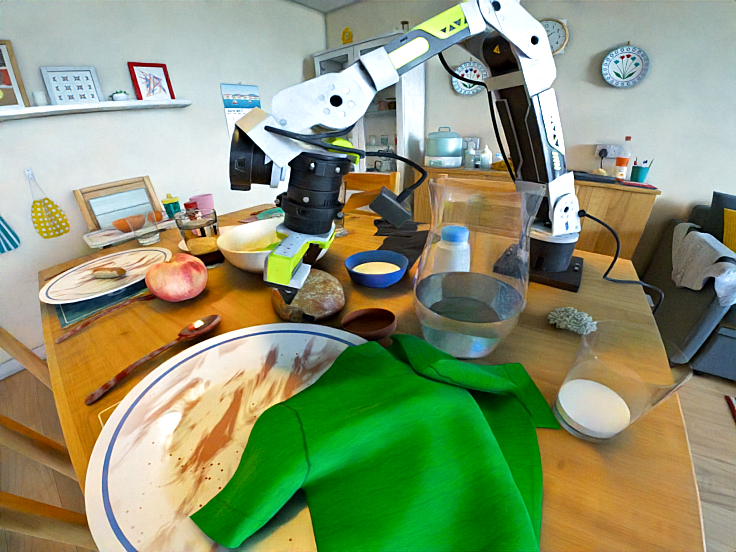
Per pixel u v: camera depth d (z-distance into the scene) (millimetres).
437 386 228
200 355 280
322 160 255
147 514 137
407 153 1951
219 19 1412
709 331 841
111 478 153
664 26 963
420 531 131
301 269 301
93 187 1094
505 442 197
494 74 309
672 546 110
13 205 988
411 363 263
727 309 782
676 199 1312
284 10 1707
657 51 1041
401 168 1973
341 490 160
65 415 220
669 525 121
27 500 204
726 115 988
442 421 199
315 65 1931
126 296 441
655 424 190
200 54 1425
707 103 1018
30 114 887
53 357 298
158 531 129
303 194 281
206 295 443
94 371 280
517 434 200
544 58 265
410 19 1669
